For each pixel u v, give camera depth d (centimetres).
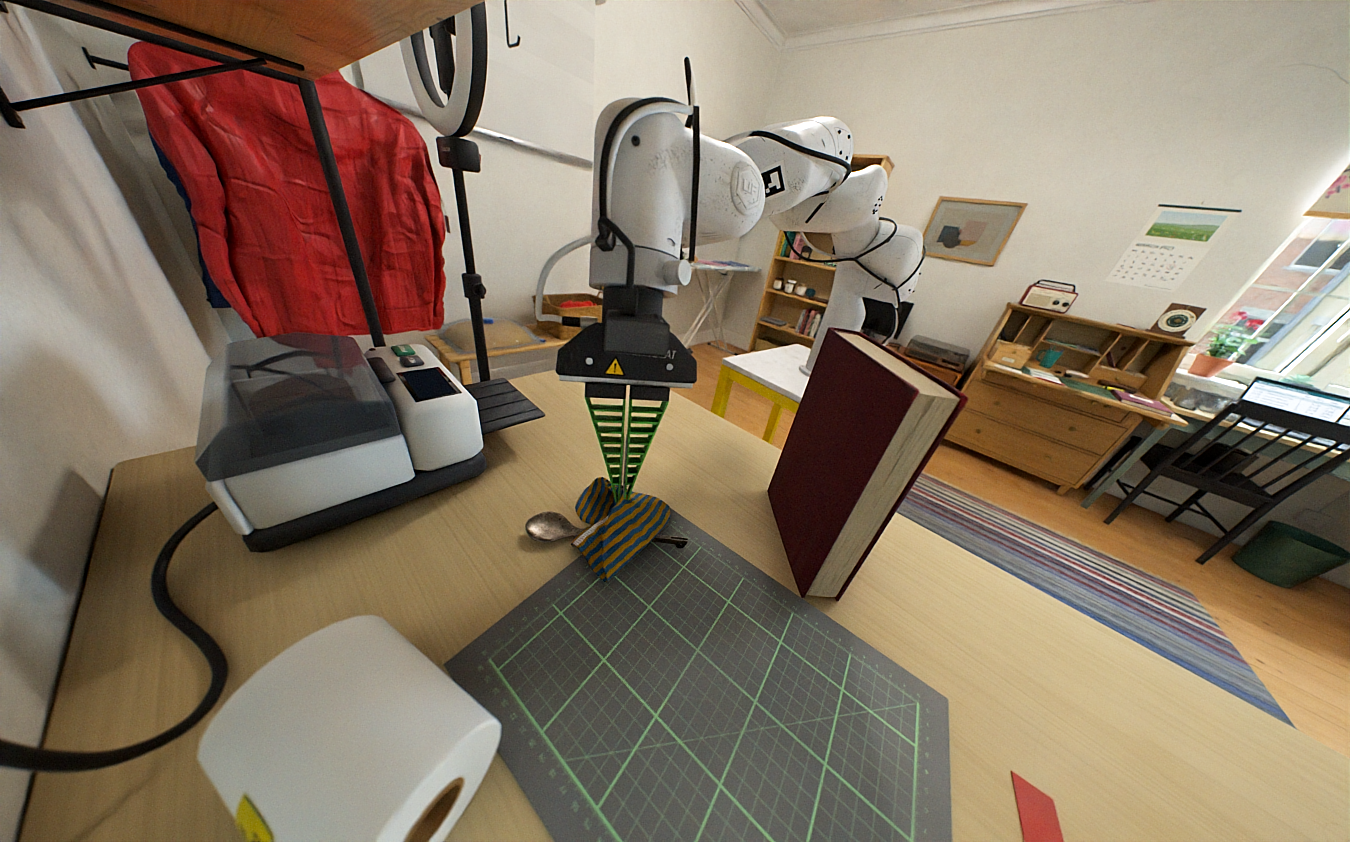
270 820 12.9
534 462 41.2
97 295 42.5
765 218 338.2
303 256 87.4
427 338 171.7
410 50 62.8
